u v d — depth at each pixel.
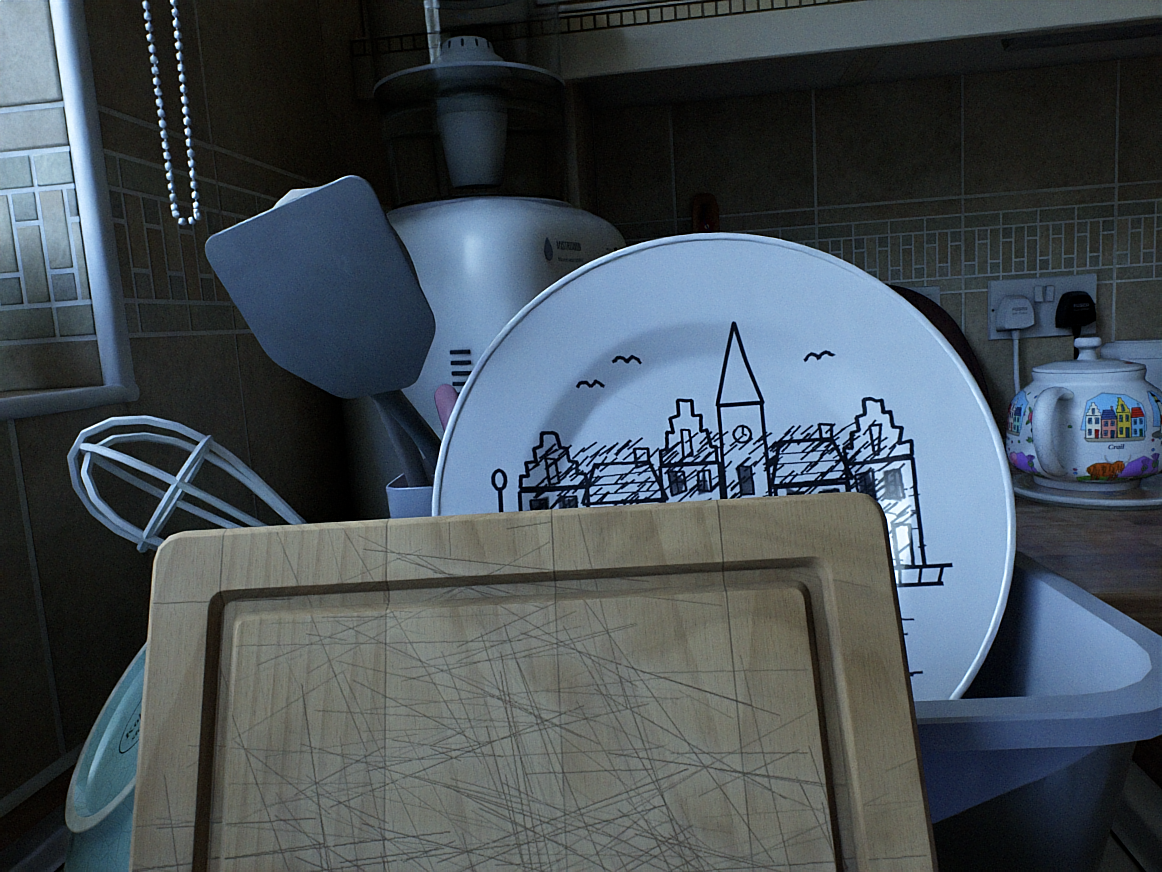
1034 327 1.198
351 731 0.213
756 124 1.215
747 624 0.216
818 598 0.220
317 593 0.225
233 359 0.624
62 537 0.448
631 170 1.245
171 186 0.492
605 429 0.383
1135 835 0.328
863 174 1.206
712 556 0.221
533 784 0.208
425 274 0.673
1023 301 1.171
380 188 0.943
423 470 0.444
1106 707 0.243
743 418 0.379
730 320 0.378
